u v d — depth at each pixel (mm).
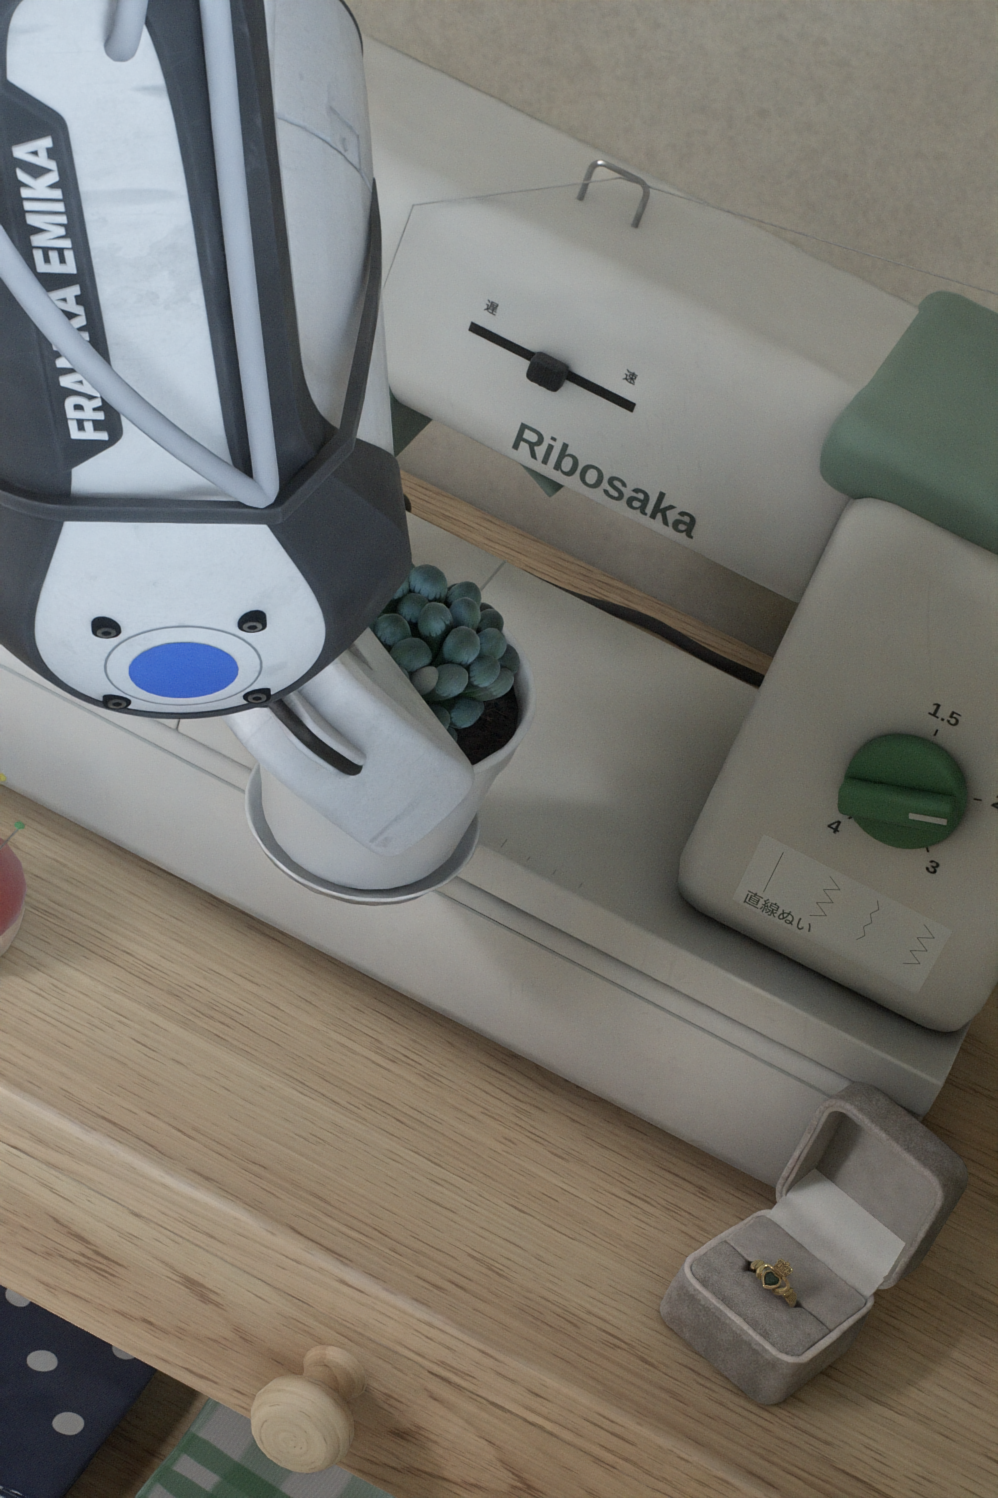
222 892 1112
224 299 579
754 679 1345
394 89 1030
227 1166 1031
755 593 1363
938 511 962
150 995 1080
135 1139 1026
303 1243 1017
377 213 697
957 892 1022
